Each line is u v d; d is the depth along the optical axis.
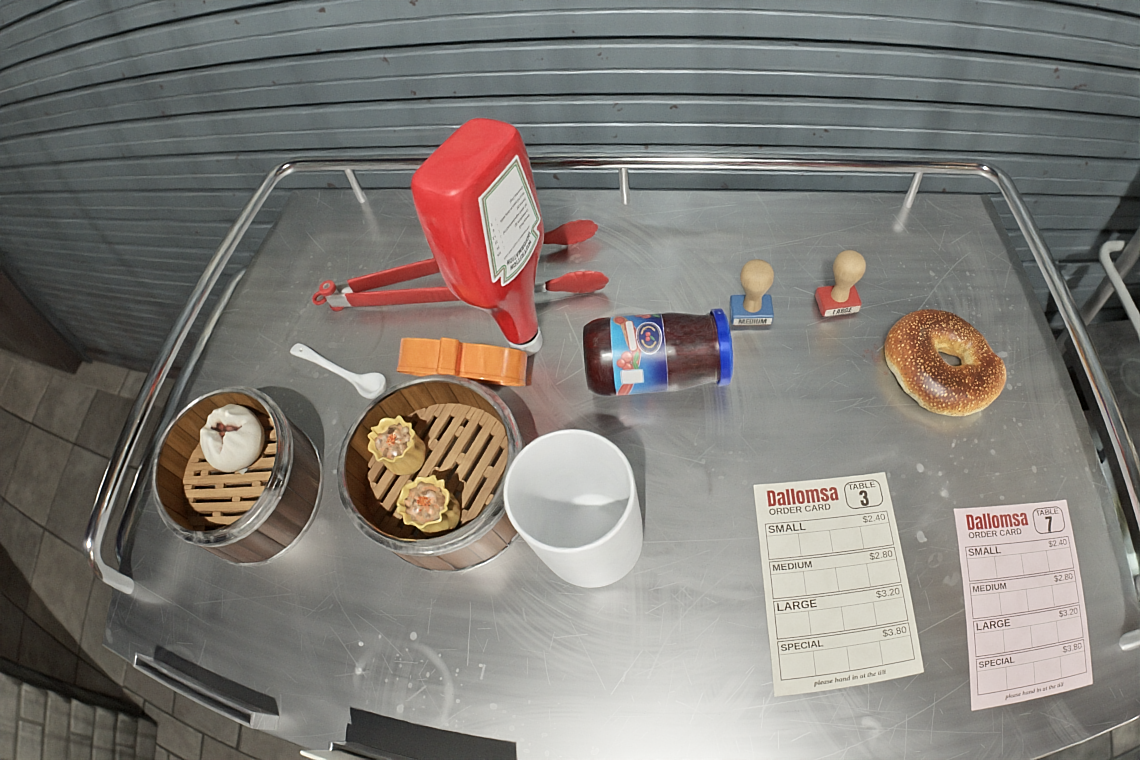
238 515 0.360
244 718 0.235
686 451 0.419
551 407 0.445
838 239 0.569
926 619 0.319
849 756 0.258
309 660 0.291
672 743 0.272
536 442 0.303
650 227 0.584
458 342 0.396
